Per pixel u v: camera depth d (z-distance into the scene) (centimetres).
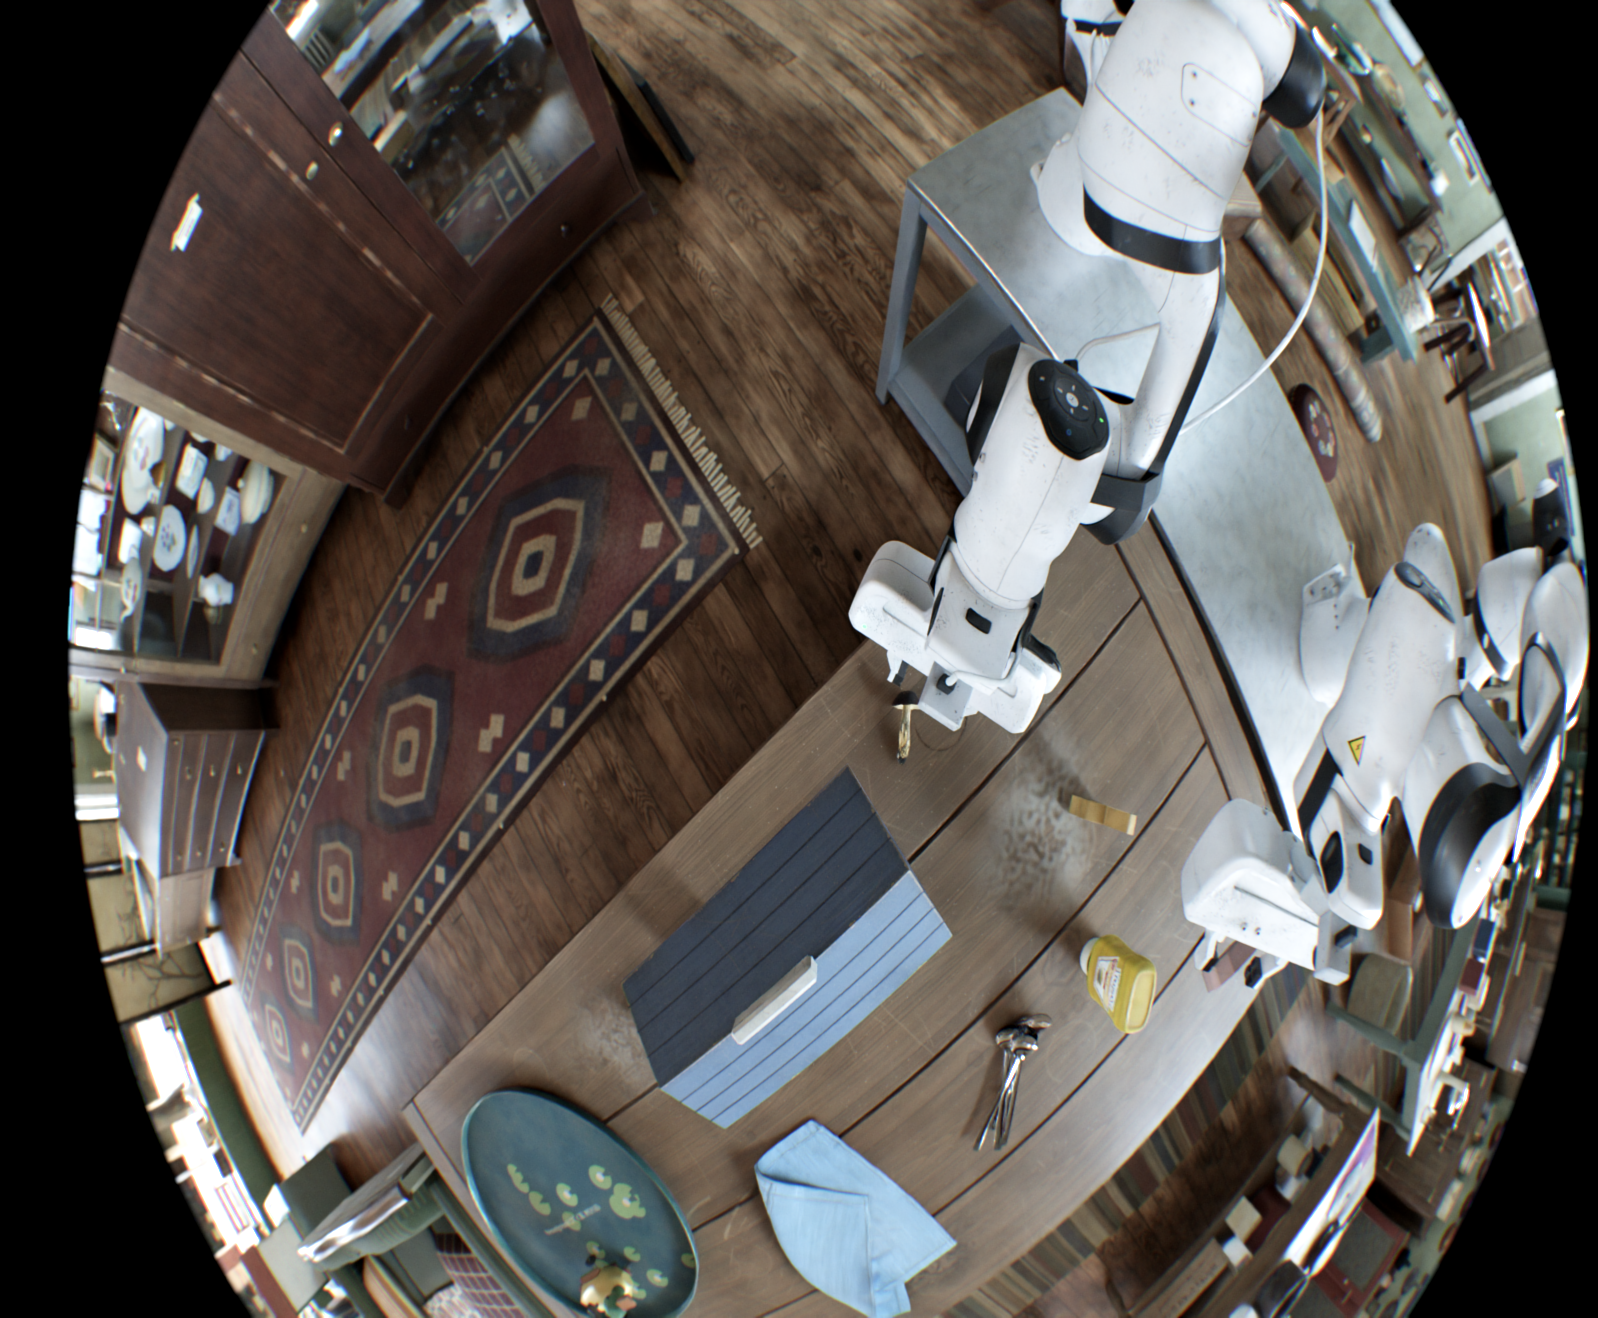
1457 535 147.6
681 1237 66.7
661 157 150.2
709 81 151.3
